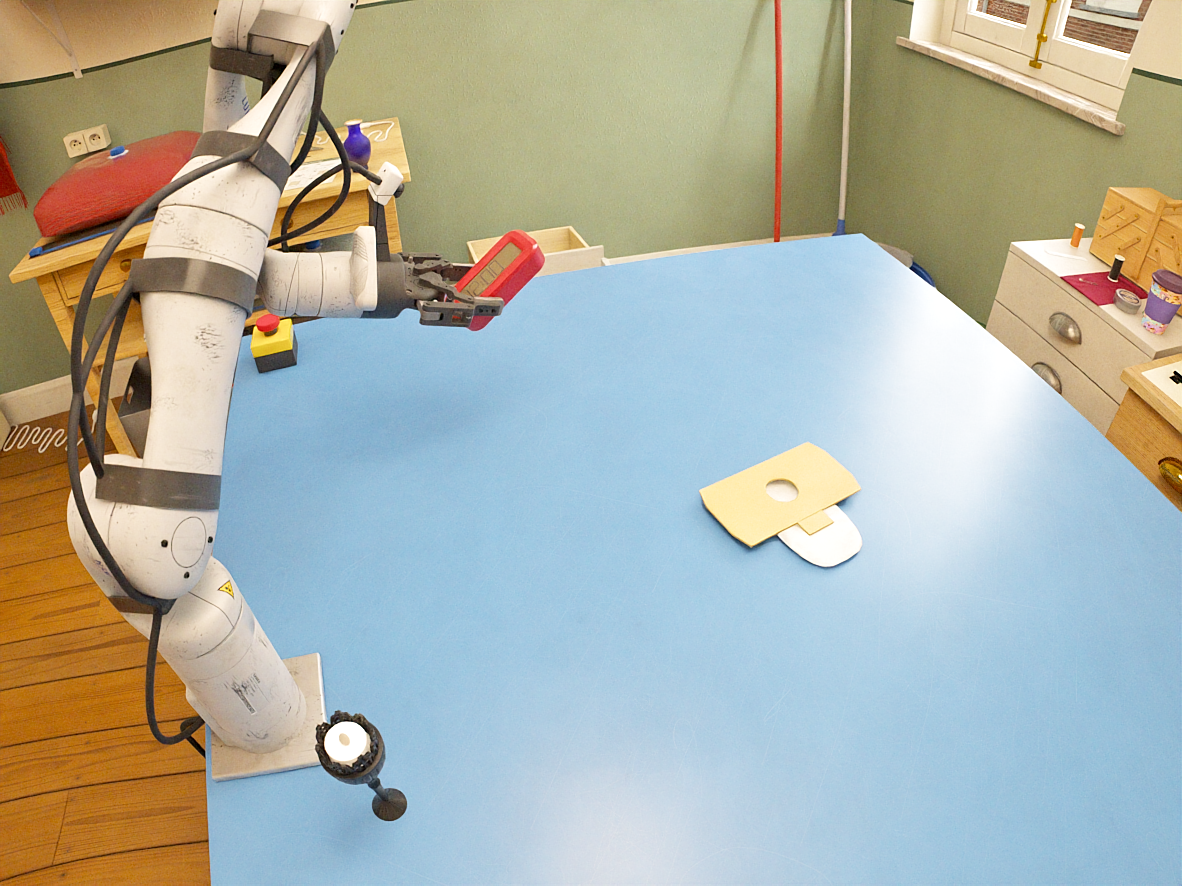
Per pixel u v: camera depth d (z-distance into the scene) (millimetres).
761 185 2583
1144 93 1335
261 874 523
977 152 1965
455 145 2158
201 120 1816
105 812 1156
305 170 1671
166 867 1089
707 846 561
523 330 1181
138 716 1339
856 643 718
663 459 939
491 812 588
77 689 1371
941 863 528
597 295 1266
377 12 1799
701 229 2637
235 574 790
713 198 2564
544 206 2394
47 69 1542
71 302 1525
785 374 1081
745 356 1118
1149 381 1025
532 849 562
